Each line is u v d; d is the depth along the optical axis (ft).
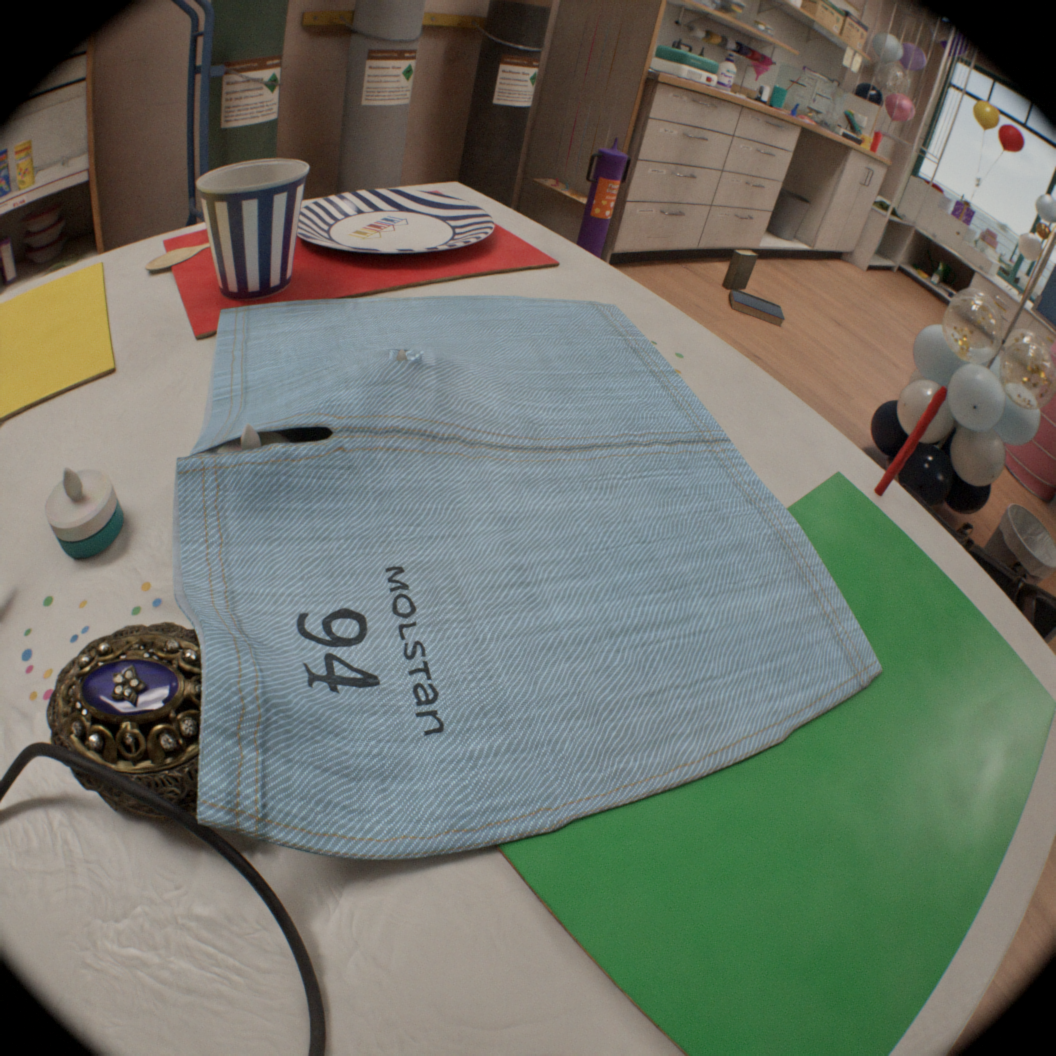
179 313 1.151
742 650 0.781
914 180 11.686
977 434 4.517
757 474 1.085
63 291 1.168
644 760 0.655
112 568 0.707
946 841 0.617
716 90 5.952
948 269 12.900
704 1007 0.468
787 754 0.692
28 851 0.429
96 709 0.436
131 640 0.516
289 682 0.591
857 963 0.501
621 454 1.027
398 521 0.835
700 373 1.295
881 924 0.536
